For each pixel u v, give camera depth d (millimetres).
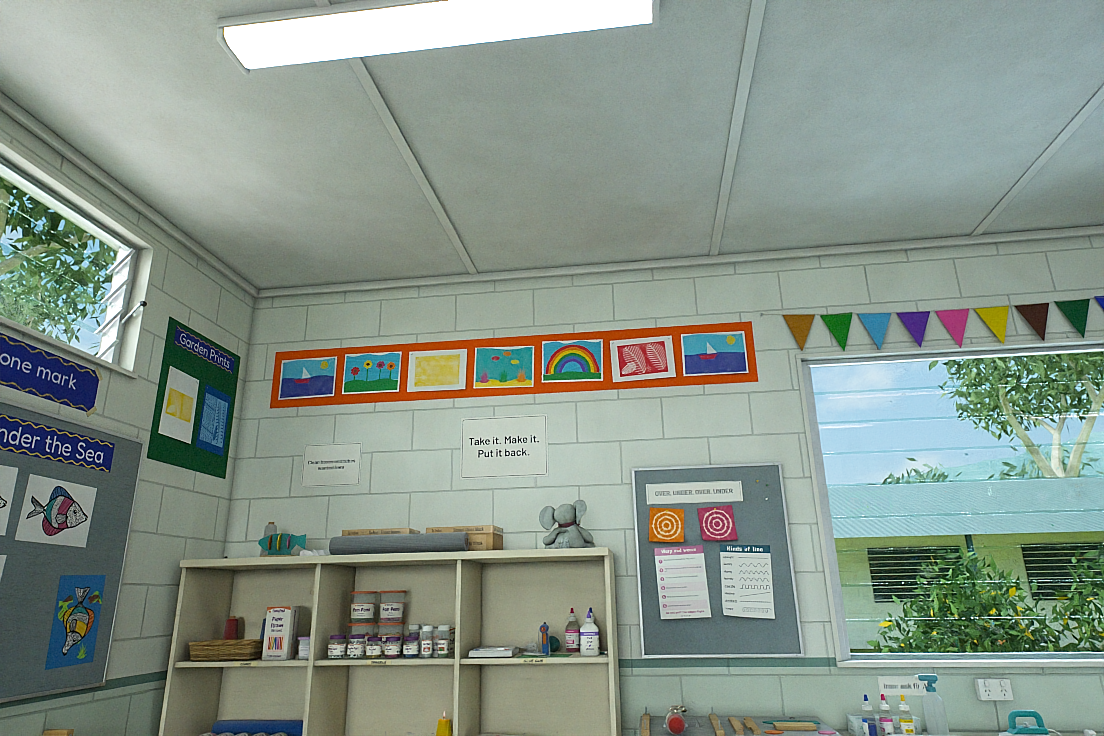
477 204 3004
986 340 3220
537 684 3016
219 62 2192
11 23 2035
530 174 2799
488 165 2736
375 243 3316
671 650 2987
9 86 2279
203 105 2379
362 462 3435
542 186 2882
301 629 3218
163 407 3017
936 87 2364
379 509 3353
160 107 2385
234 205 2978
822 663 2909
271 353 3683
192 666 2878
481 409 3438
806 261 3449
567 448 3323
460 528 2993
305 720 2746
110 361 2824
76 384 2564
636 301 3503
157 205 2968
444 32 2003
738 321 3402
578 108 2427
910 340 3265
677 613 3019
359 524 3344
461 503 3310
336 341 3655
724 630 2983
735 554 3068
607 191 2927
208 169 2728
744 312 3412
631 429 3310
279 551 3114
